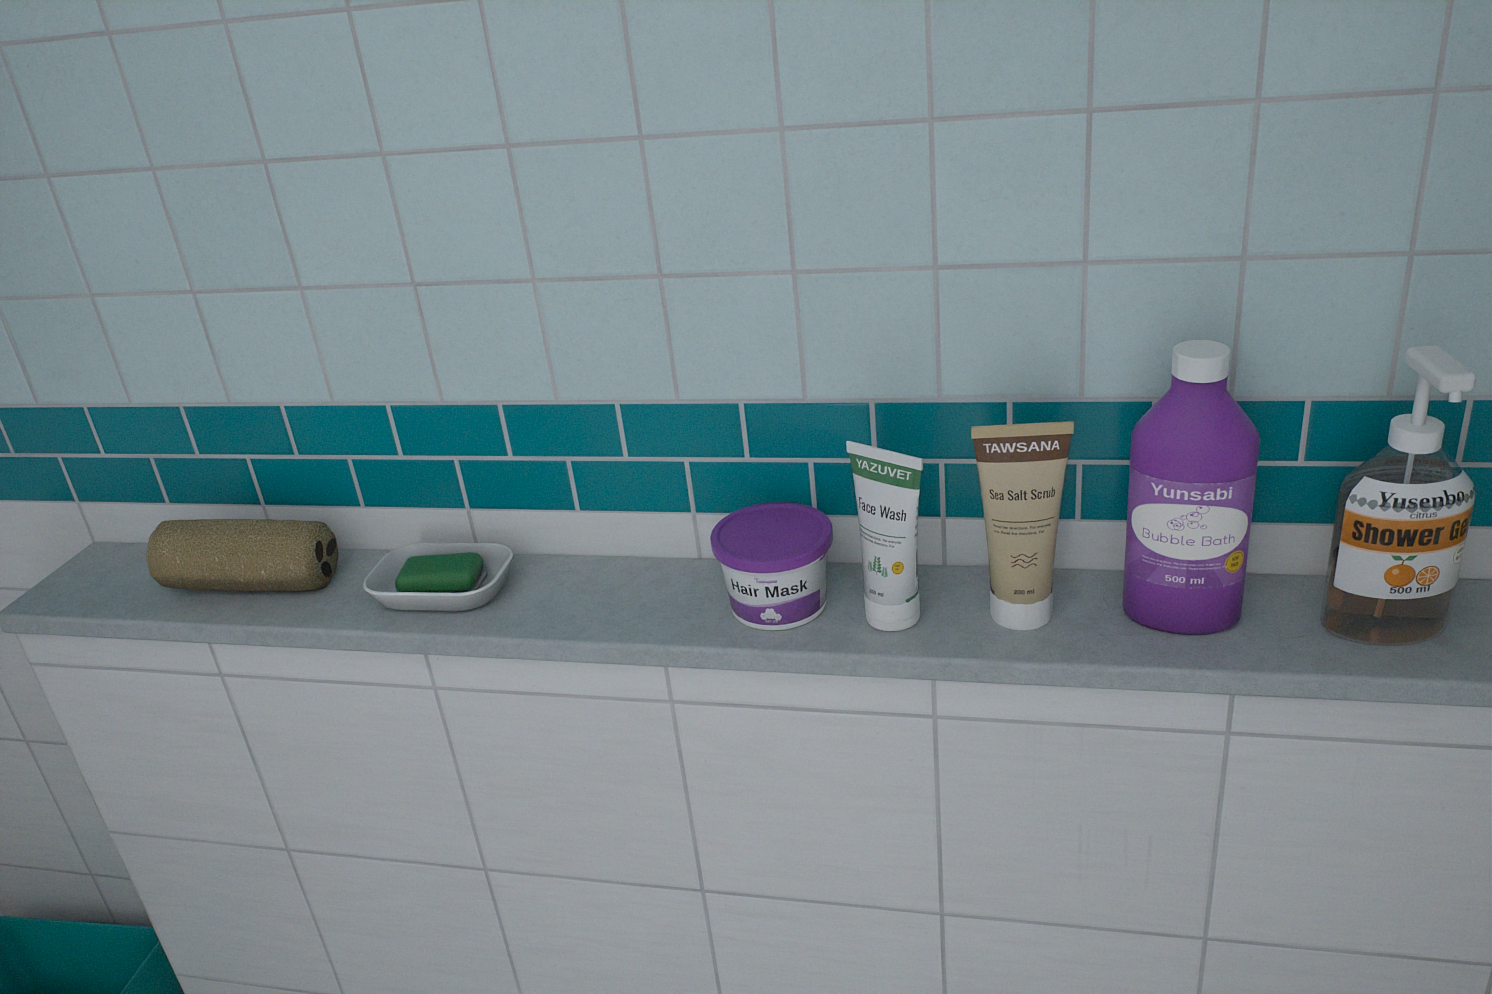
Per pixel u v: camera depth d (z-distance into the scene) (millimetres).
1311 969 894
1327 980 896
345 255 915
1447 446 800
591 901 1034
